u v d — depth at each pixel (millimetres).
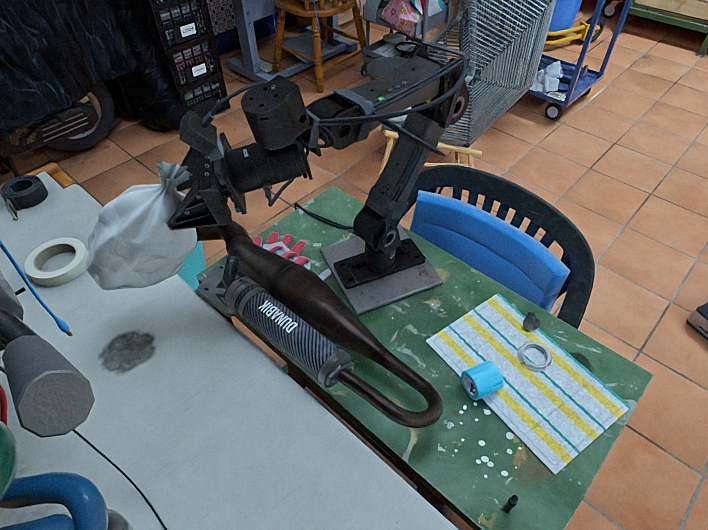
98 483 679
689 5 3160
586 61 3217
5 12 1888
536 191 2299
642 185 2320
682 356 1677
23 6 1924
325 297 858
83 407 156
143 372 799
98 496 341
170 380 788
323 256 1056
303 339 750
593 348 889
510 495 718
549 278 974
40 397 148
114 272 678
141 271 707
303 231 1111
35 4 1940
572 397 820
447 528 635
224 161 627
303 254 1061
